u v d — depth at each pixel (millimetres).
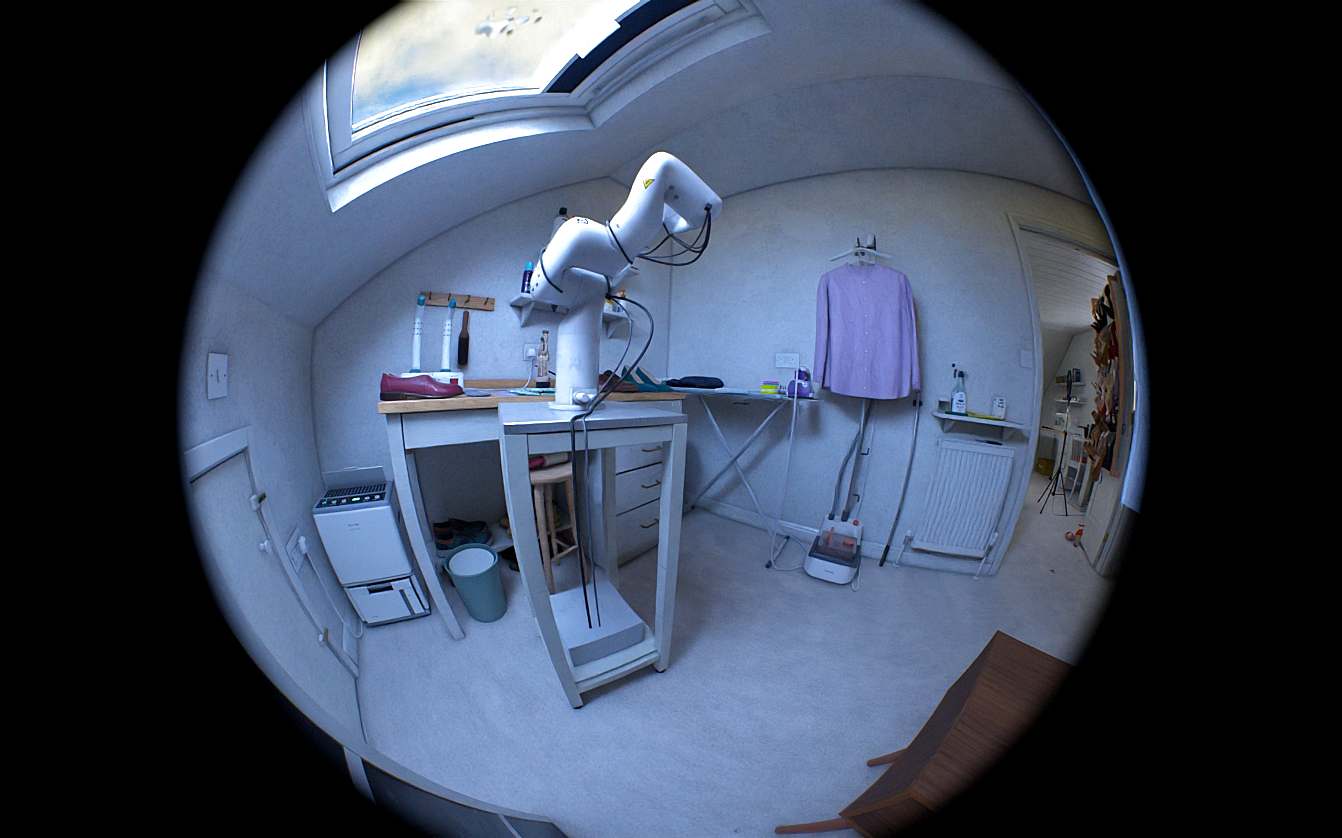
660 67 390
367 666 237
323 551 354
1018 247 372
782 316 1461
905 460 1039
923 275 872
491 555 813
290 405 298
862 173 936
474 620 682
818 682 492
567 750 293
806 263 1315
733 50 285
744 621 845
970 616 431
